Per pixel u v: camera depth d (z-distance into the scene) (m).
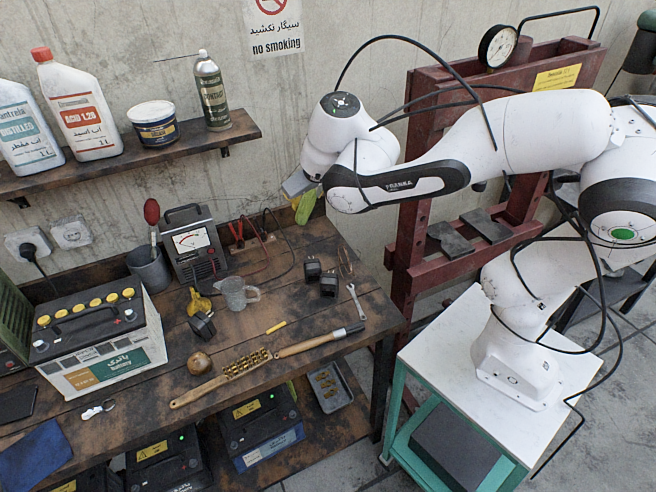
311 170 0.787
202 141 0.964
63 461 0.826
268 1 0.980
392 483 1.518
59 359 0.856
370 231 1.666
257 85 1.094
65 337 0.869
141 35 0.910
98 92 0.839
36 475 0.811
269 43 1.040
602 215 0.473
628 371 1.823
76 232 1.089
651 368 1.829
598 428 1.638
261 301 1.148
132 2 0.866
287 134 1.225
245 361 0.961
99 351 0.889
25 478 0.807
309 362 0.992
